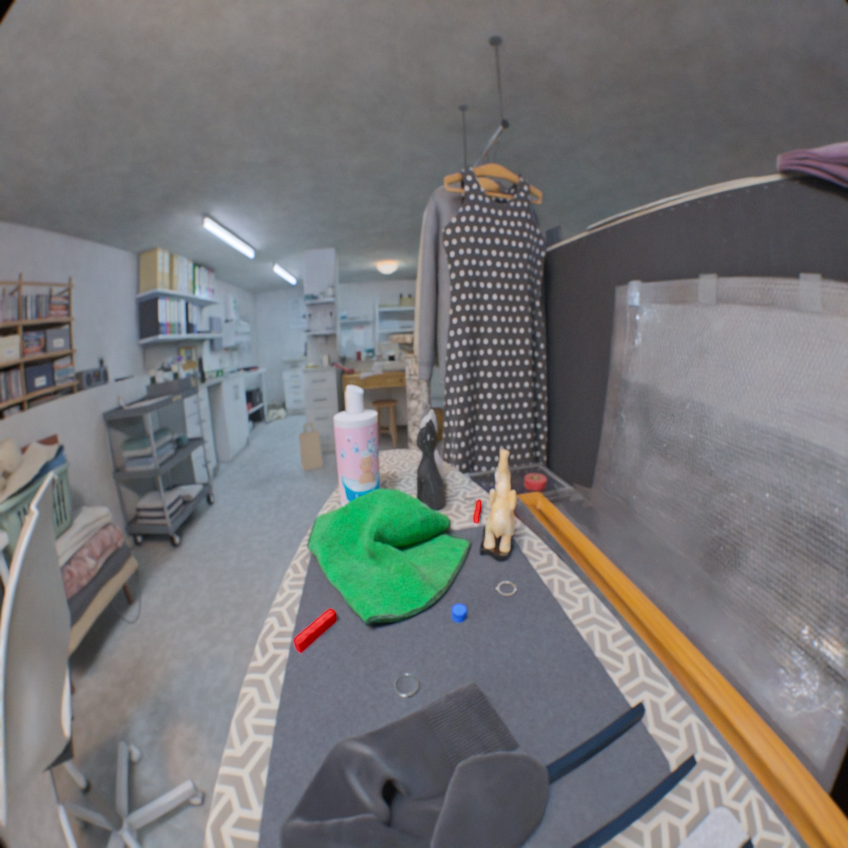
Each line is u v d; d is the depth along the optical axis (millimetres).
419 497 487
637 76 784
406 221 2898
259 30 615
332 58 856
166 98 698
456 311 1063
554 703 193
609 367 950
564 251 1124
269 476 3074
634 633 341
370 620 266
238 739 160
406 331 6385
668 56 606
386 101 1178
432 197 1083
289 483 2921
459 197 1087
